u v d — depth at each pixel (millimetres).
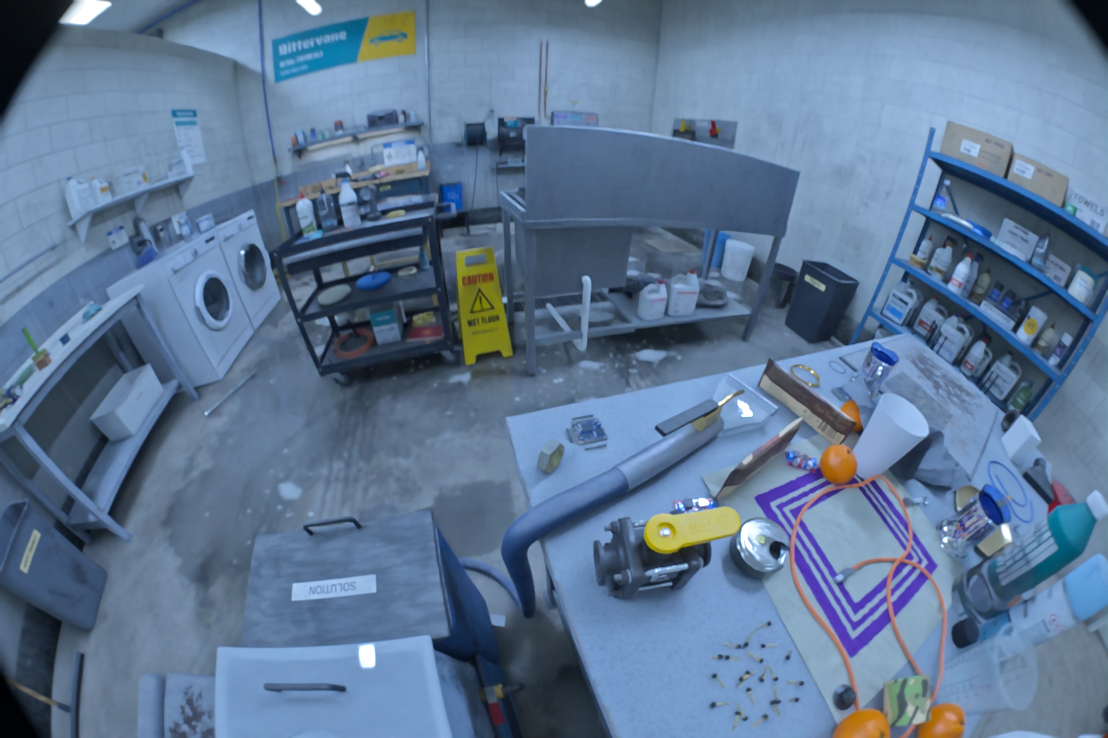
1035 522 280
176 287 1186
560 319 2152
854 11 1029
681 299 1900
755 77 2213
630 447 452
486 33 2615
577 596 302
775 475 417
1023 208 717
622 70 3364
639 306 1901
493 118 3423
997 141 614
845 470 375
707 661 248
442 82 2897
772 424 494
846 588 286
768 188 1472
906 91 1096
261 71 1844
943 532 307
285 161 2734
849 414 468
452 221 4180
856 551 320
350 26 1978
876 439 368
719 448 455
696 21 2435
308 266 1191
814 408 469
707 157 1283
